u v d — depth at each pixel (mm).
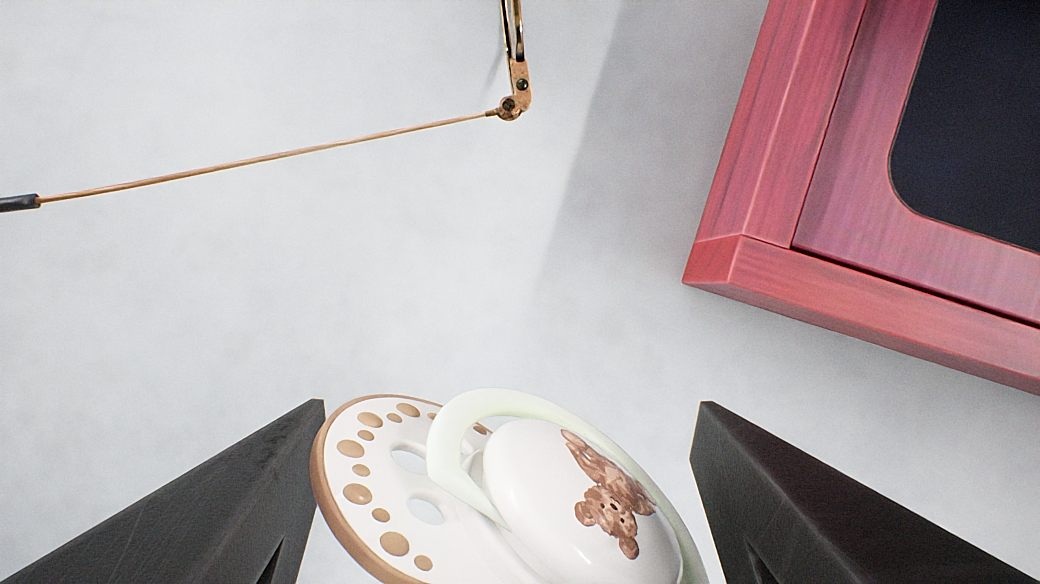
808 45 141
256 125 172
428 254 173
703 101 175
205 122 172
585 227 174
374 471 98
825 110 141
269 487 89
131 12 171
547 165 174
